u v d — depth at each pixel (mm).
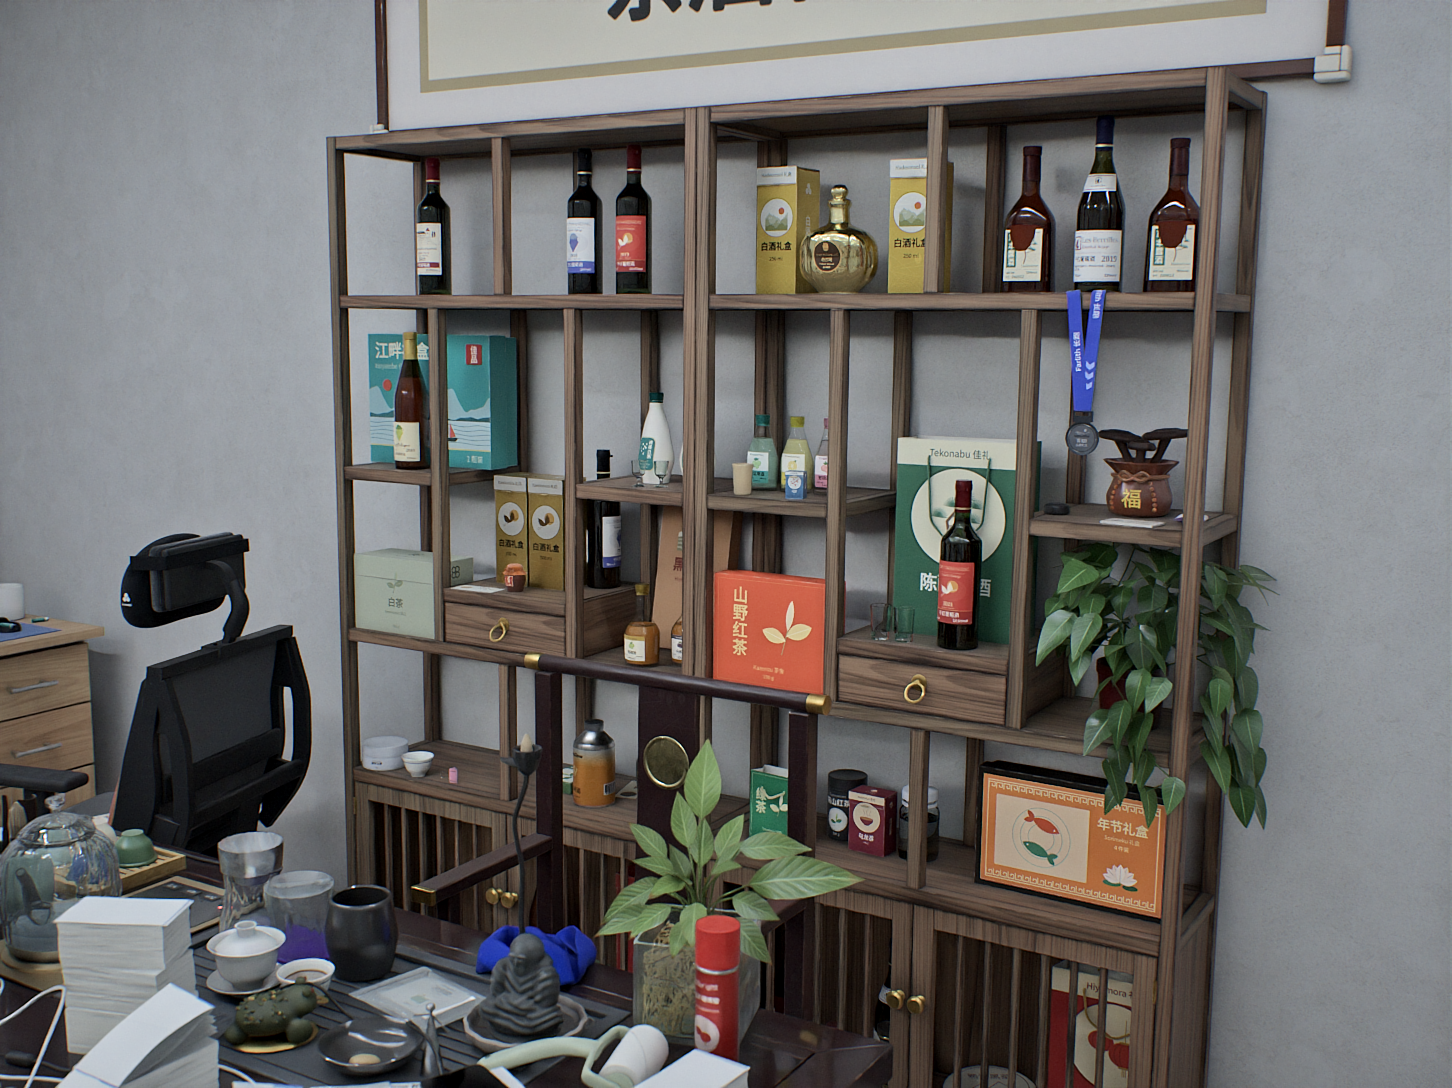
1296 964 2739
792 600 2863
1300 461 2630
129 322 4184
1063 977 2819
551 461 3481
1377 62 2491
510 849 2621
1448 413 2500
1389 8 2472
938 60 2865
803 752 2399
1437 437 2513
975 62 2828
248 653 3402
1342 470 2596
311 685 3984
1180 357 2714
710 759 1895
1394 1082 2675
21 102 4310
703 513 2914
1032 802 2726
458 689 3716
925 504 2809
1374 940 2663
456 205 3534
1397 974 2650
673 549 3254
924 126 2873
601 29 3247
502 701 3238
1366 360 2555
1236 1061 2818
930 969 2784
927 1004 2796
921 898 2772
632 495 2997
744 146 3120
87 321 4277
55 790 3070
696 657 2964
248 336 3947
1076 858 2692
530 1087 1736
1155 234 2526
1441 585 2537
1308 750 2682
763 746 3230
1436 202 2471
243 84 3845
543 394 3469
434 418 3240
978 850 2797
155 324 4129
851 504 2804
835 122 2882
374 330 3715
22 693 4073
